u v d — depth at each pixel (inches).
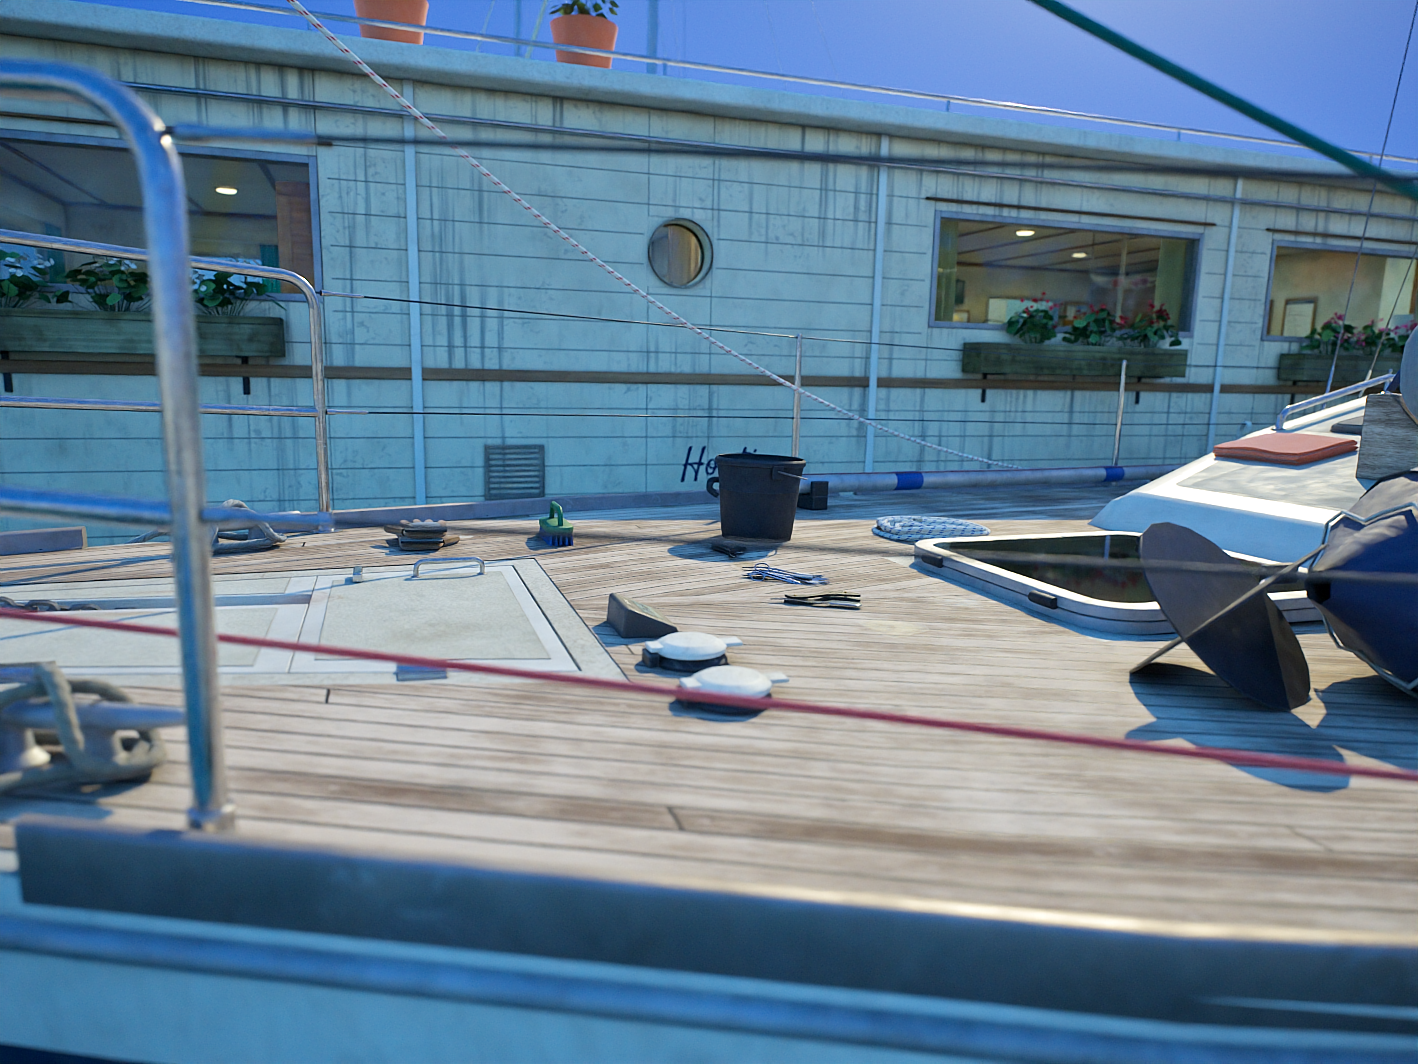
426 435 157.59
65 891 27.07
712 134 164.75
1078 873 30.18
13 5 124.61
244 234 280.71
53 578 62.37
